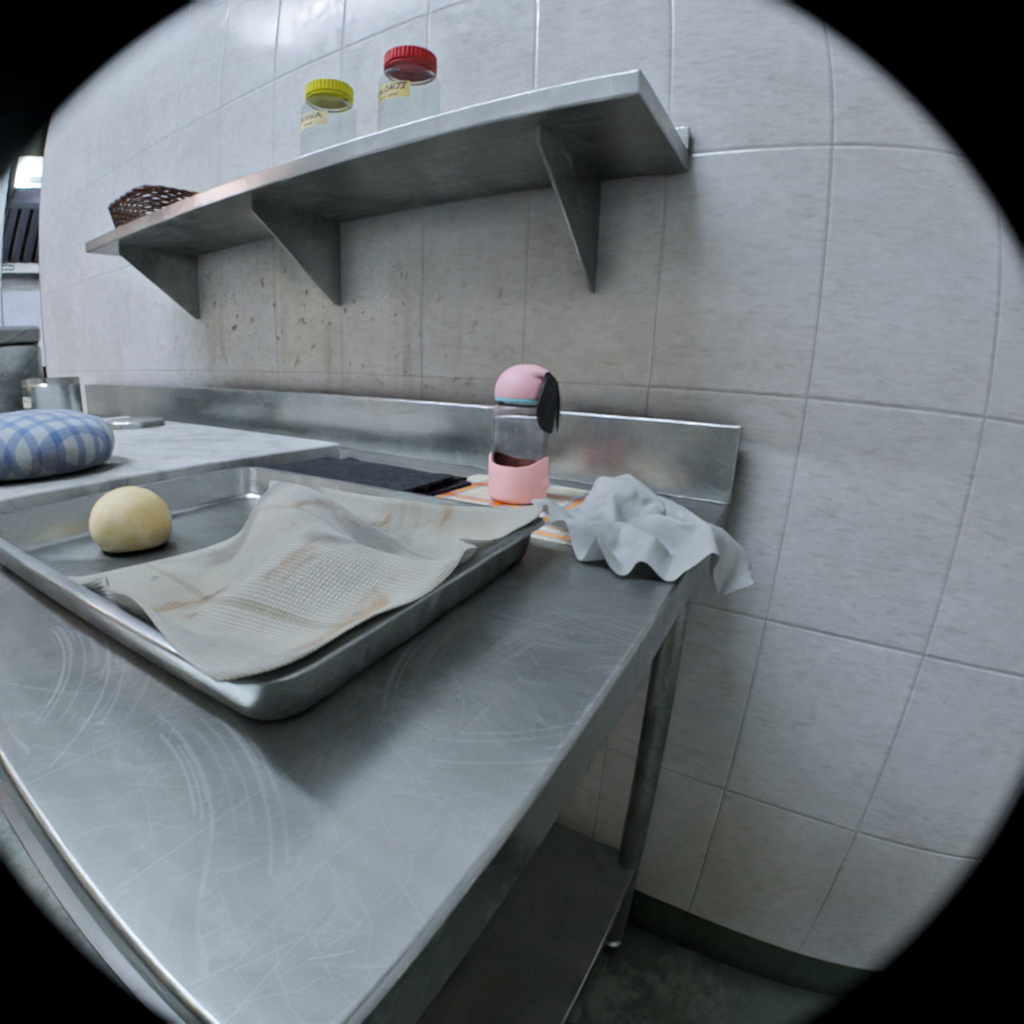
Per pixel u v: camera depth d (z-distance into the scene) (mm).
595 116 487
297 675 205
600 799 906
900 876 652
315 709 237
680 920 873
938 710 596
